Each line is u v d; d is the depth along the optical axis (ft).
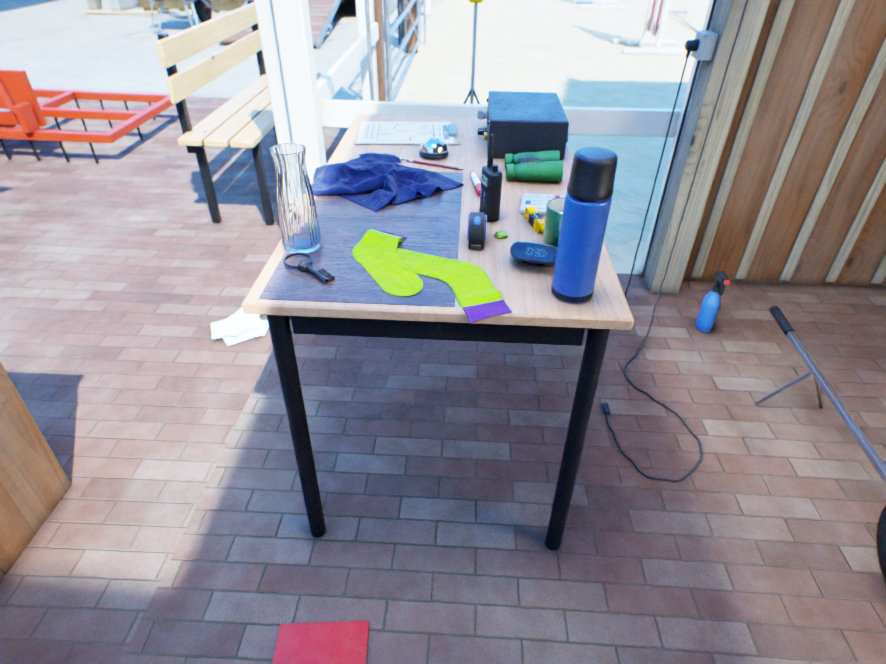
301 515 5.024
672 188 7.373
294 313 3.373
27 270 8.297
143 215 9.831
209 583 4.516
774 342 7.179
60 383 6.367
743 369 6.742
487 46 22.630
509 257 3.853
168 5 28.836
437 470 5.448
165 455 5.554
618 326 3.312
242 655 4.090
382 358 6.801
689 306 7.811
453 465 5.500
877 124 6.988
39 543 4.787
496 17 28.731
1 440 4.445
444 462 5.528
